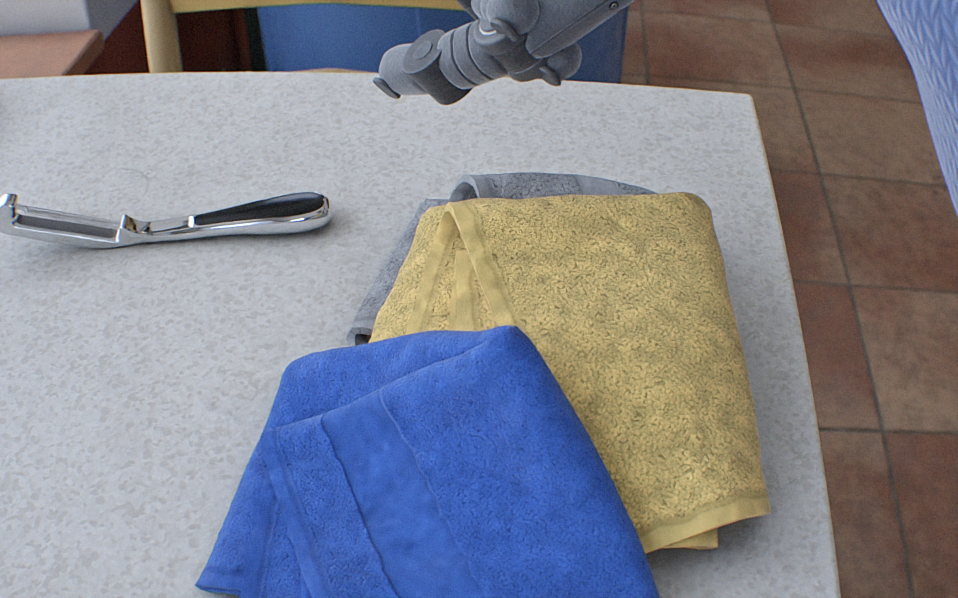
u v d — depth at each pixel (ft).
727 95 2.237
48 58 4.088
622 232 1.504
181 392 1.575
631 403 1.352
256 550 1.314
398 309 1.573
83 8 4.210
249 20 6.212
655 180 1.989
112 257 1.823
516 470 1.307
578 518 1.277
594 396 1.358
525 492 1.304
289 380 1.514
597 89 2.244
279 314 1.708
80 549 1.345
